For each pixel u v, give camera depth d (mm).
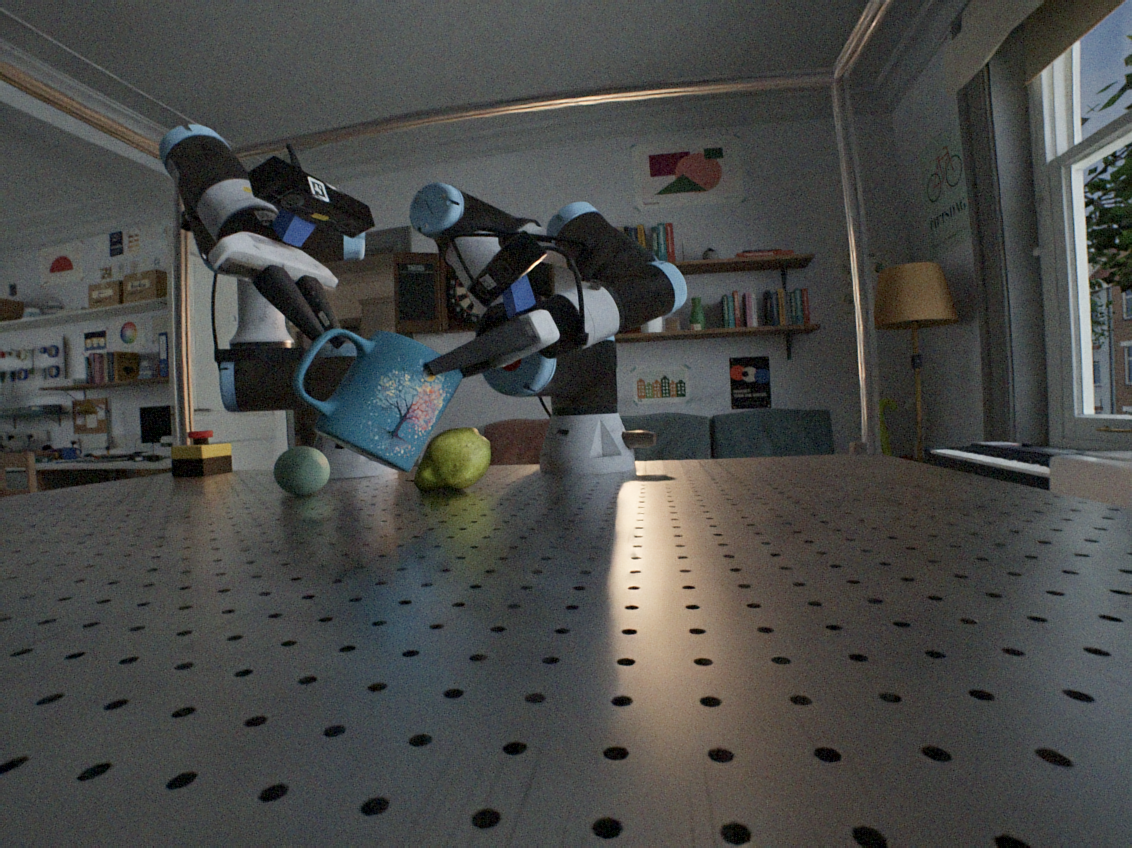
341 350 758
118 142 2501
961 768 108
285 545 353
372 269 5881
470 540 359
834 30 2131
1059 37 1555
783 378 2824
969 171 1929
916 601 204
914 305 2033
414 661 180
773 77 754
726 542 323
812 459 726
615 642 191
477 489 596
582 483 610
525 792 111
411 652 189
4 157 2804
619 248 554
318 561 312
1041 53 1629
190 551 336
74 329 3902
